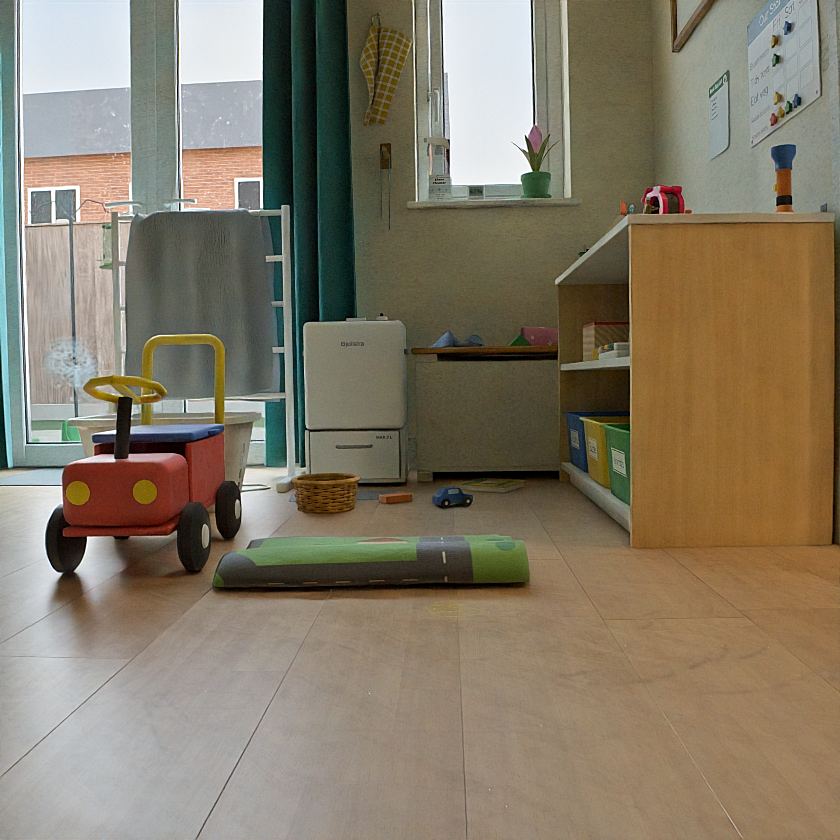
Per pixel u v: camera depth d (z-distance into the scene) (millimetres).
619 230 1472
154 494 1236
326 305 2571
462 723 720
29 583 1244
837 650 875
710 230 1399
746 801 567
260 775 626
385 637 967
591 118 2698
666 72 2516
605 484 1793
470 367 2402
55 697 784
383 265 2757
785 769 612
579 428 2111
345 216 2653
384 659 890
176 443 1659
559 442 2365
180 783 613
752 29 1782
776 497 1417
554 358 2701
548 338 2603
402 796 591
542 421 2400
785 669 825
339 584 1185
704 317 1407
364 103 2732
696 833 529
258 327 2339
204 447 1494
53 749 669
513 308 2744
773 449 1413
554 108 2853
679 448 1421
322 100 2534
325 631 994
